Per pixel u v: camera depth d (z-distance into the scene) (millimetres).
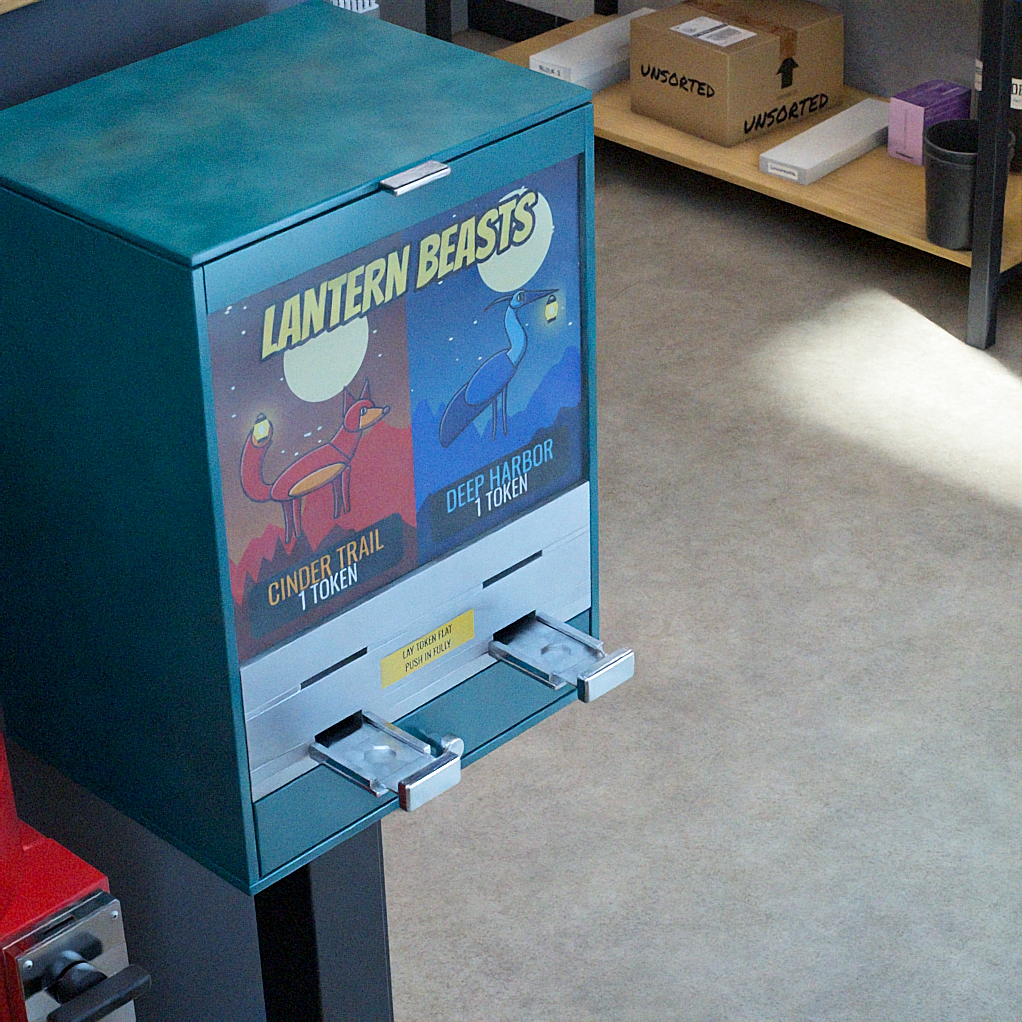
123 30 2344
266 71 2281
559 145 2218
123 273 2038
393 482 2225
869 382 4854
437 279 2178
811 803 3783
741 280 5228
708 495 4525
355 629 2245
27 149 2152
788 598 4244
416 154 2117
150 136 2166
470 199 2163
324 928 2567
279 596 2173
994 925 3539
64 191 2077
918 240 4996
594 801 3803
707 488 4545
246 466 2095
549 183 2235
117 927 2106
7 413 2247
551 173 2233
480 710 2406
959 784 3810
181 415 2056
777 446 4662
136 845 2719
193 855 2310
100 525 2207
